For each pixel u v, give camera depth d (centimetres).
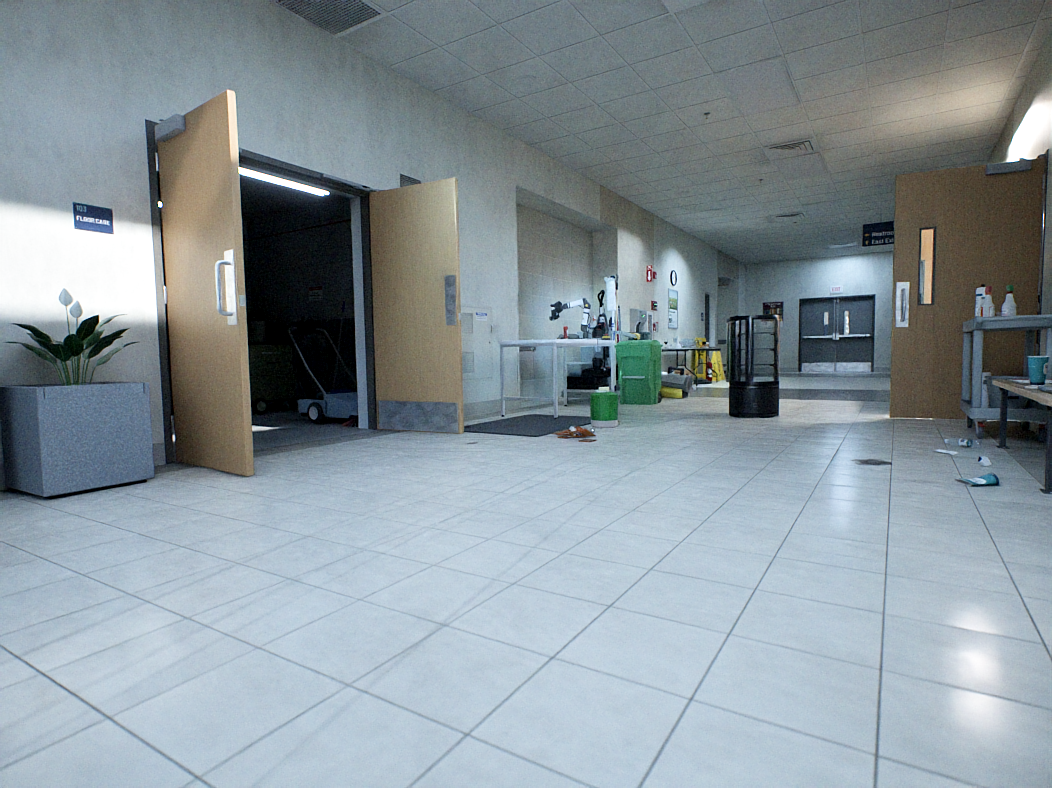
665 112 648.3
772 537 209.6
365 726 106.4
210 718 109.7
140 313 365.9
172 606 159.9
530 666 125.8
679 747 99.3
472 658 129.5
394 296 513.2
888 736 101.4
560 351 918.1
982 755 96.4
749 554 192.5
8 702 116.3
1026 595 157.7
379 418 530.1
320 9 445.2
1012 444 399.4
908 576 172.0
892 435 449.5
